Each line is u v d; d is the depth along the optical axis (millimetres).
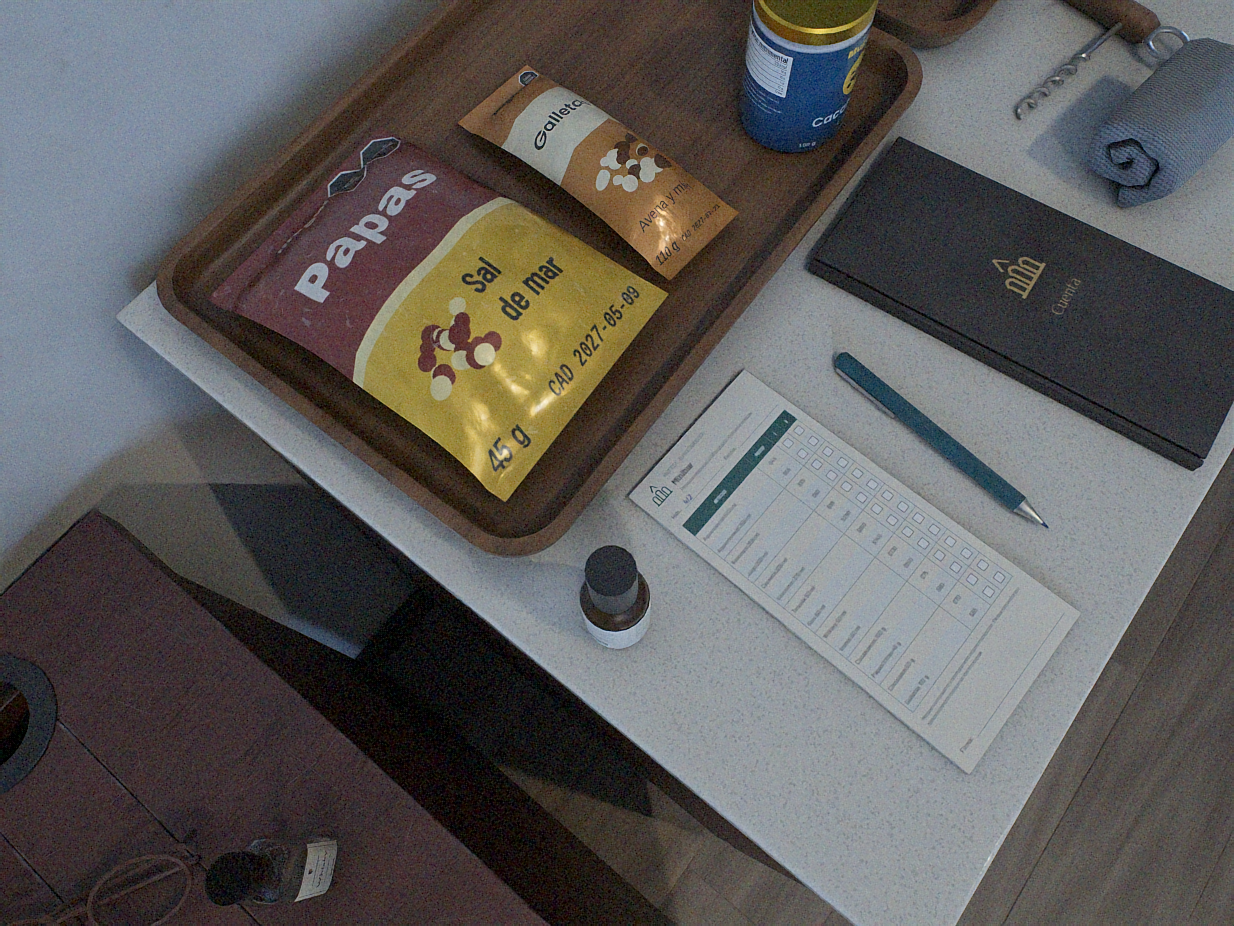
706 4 581
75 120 448
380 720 777
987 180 516
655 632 433
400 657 1277
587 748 1222
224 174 543
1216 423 455
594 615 382
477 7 576
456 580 446
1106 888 1139
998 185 515
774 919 1137
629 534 452
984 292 488
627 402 475
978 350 476
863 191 516
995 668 417
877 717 415
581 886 794
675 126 544
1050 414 470
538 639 433
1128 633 1258
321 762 510
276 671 536
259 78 523
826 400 477
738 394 475
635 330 474
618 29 576
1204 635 1254
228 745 516
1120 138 485
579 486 454
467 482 460
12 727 577
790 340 491
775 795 403
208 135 517
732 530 447
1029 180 526
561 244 467
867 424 471
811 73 472
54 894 490
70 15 417
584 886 809
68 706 527
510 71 565
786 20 451
